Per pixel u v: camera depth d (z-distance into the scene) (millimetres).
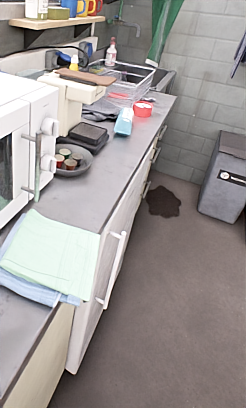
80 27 1470
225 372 1152
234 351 1225
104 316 1313
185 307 1383
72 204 673
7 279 468
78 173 761
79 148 857
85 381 1089
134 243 1713
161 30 1893
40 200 676
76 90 812
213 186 1871
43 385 770
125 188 770
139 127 1098
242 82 1877
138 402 1045
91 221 628
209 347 1231
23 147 552
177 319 1328
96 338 1227
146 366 1149
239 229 1894
